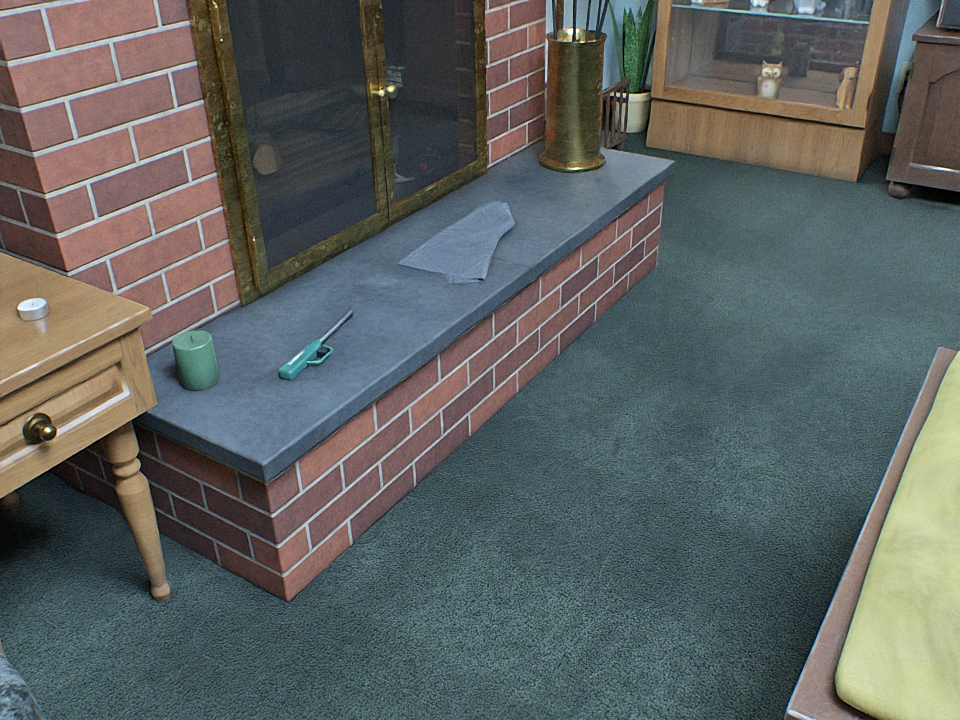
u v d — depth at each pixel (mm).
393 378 1624
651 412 2054
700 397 2102
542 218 2195
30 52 1328
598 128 2460
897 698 787
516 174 2465
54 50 1358
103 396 1295
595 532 1717
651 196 2512
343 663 1463
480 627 1522
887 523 987
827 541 1684
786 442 1948
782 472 1860
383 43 1942
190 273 1702
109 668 1463
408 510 1781
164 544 1711
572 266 2194
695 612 1541
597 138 2471
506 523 1743
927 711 775
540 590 1592
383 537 1716
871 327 2368
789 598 1564
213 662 1470
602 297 2411
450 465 1901
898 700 786
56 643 1510
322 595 1591
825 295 2527
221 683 1434
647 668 1443
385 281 1916
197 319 1748
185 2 1529
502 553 1673
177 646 1500
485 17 2291
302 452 1458
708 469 1873
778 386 2136
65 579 1637
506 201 2296
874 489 1809
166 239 1632
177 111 1576
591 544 1689
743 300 2511
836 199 3139
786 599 1563
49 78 1364
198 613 1561
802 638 1489
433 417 1824
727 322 2406
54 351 1195
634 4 3817
